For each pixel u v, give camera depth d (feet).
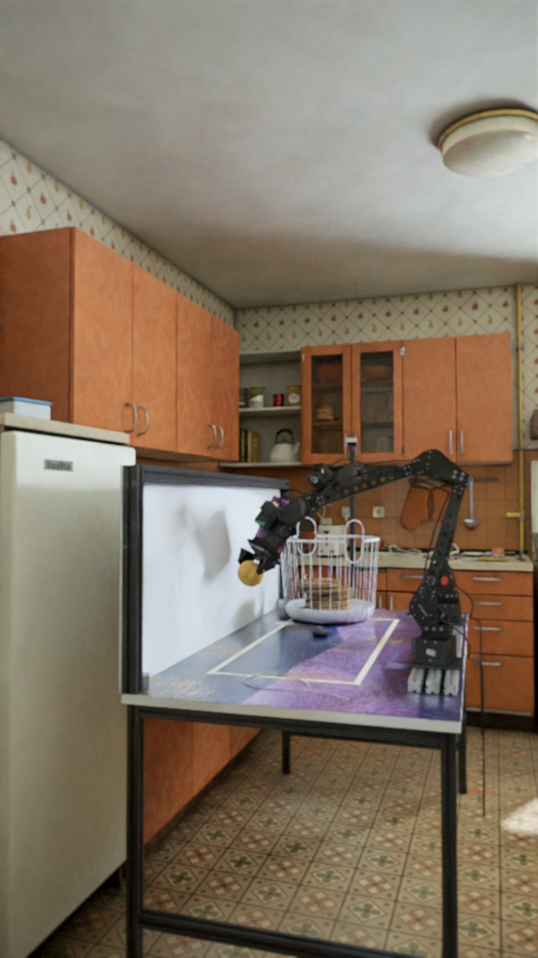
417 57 6.741
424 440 13.239
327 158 8.737
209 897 7.029
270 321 15.439
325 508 14.917
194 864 7.664
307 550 13.962
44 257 7.932
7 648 5.457
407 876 7.416
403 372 13.397
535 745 11.354
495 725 12.173
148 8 6.064
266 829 8.475
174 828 8.504
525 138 7.725
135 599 5.661
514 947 6.240
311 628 8.524
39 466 5.782
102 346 8.344
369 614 8.971
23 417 5.731
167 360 10.003
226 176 9.221
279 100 7.465
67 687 6.124
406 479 14.420
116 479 6.955
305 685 5.914
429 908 6.836
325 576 12.934
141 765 5.710
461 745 9.532
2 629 5.476
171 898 7.012
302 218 10.602
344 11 6.104
